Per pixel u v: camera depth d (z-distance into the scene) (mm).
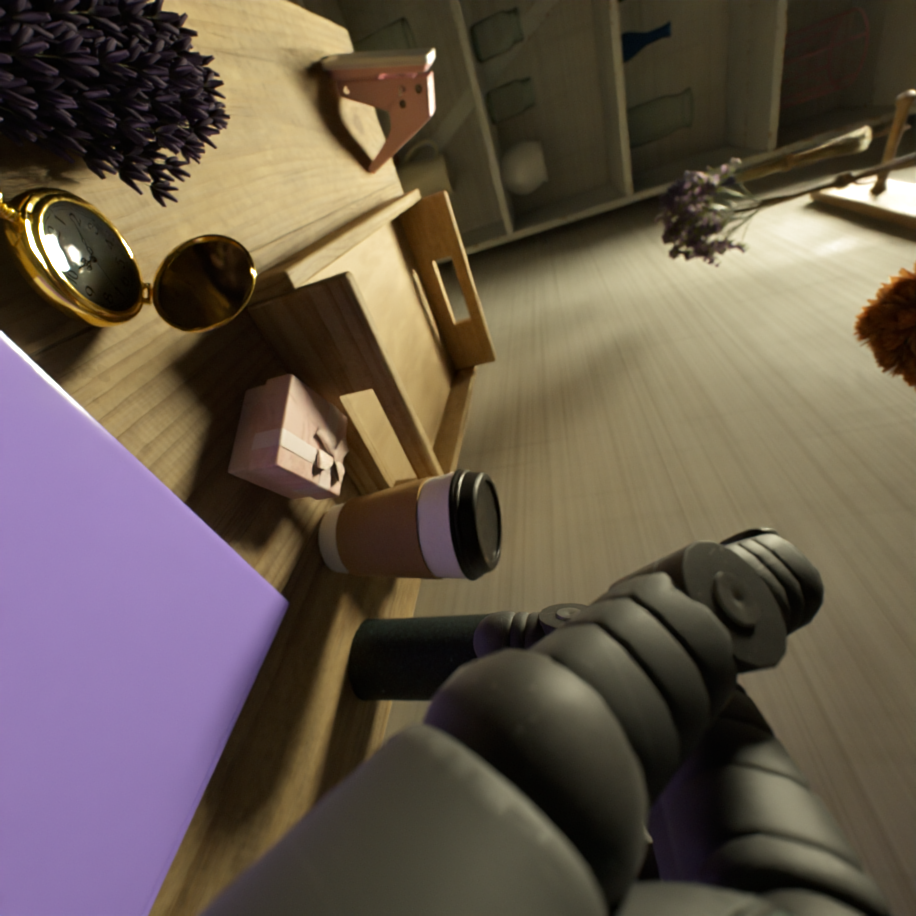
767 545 69
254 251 256
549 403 574
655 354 588
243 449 211
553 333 749
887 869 188
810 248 696
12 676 117
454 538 224
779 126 1279
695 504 372
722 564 59
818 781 216
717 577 57
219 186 238
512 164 1238
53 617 127
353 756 261
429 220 491
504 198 1215
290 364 257
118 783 136
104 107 137
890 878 186
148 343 182
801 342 506
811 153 723
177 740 155
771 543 69
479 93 1081
